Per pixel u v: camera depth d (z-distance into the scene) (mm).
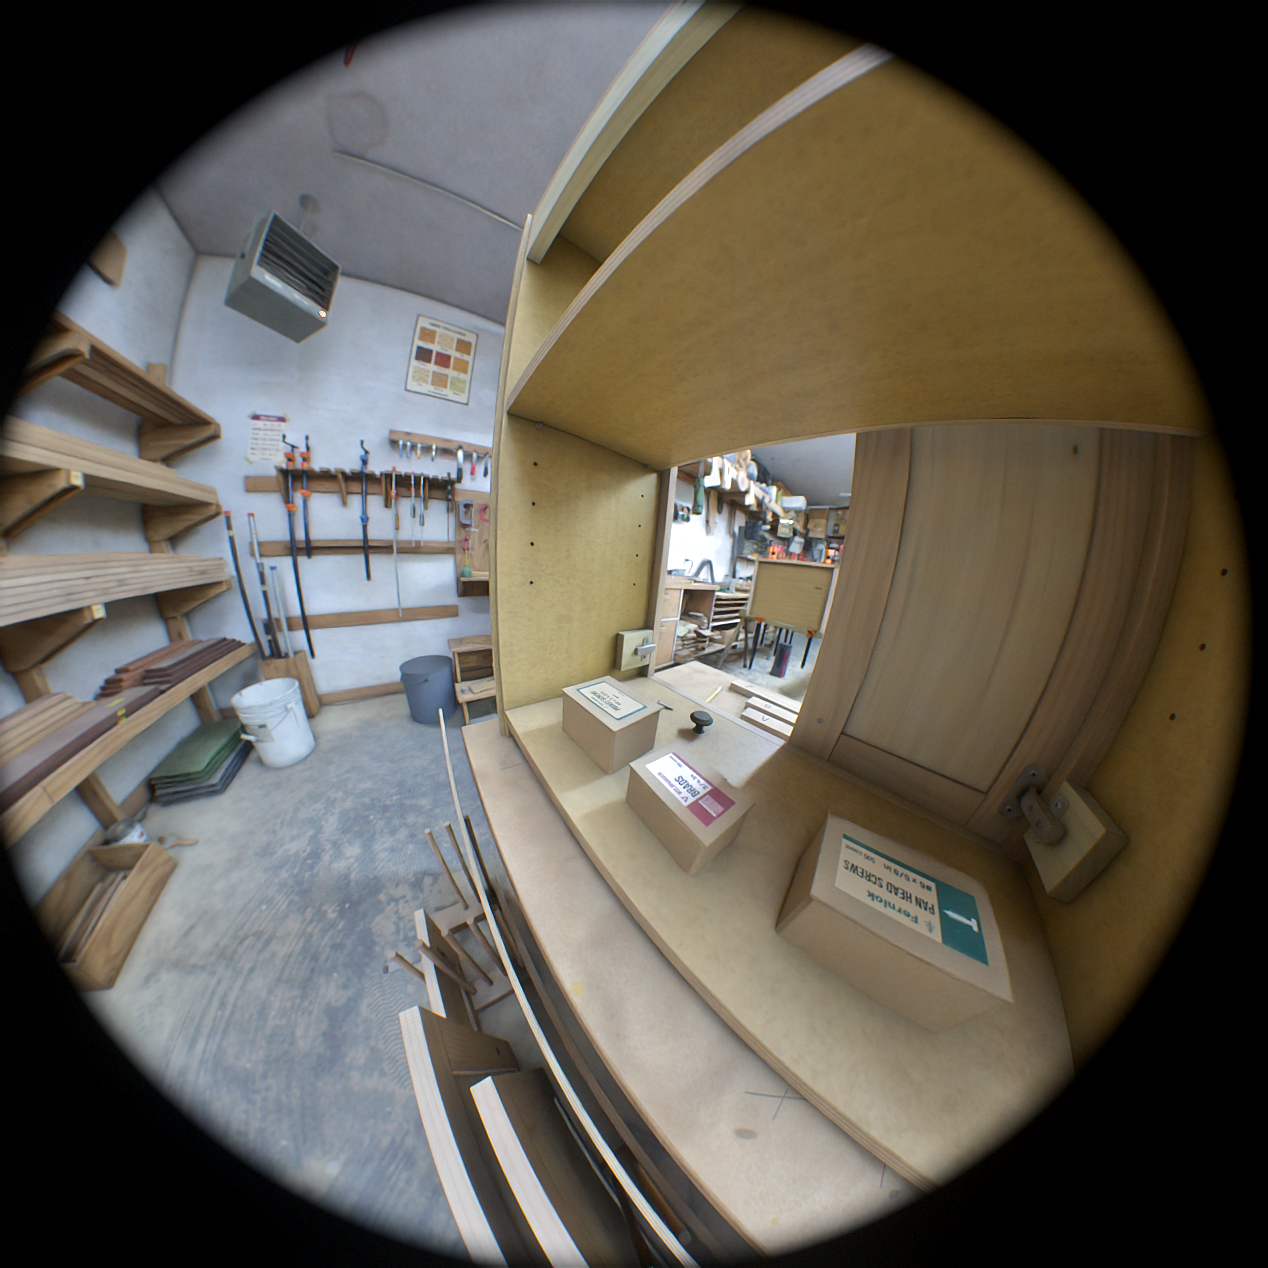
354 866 558
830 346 108
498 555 290
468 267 834
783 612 1730
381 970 340
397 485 1298
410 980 343
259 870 411
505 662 331
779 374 148
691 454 325
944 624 175
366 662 1446
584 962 124
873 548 218
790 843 173
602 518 365
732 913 126
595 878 187
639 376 180
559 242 191
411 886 564
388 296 853
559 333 138
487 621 1930
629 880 151
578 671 413
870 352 100
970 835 136
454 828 792
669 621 2290
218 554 771
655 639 487
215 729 674
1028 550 110
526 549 309
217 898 279
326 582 1197
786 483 3792
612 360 163
